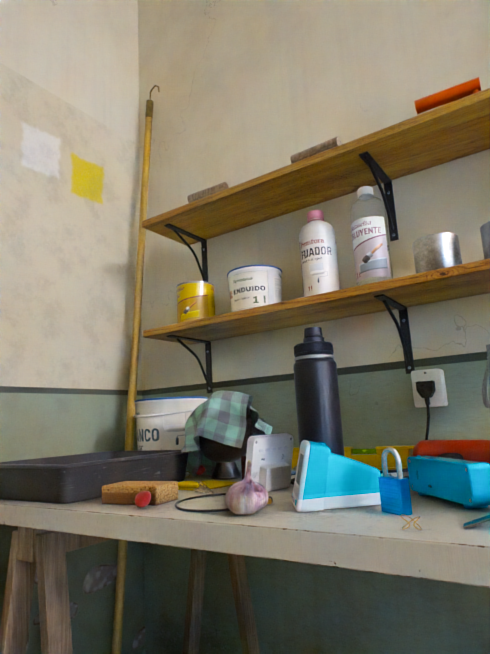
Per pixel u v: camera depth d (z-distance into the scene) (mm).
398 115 1196
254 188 1185
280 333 1306
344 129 1276
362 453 1137
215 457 1037
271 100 1427
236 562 1187
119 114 1682
